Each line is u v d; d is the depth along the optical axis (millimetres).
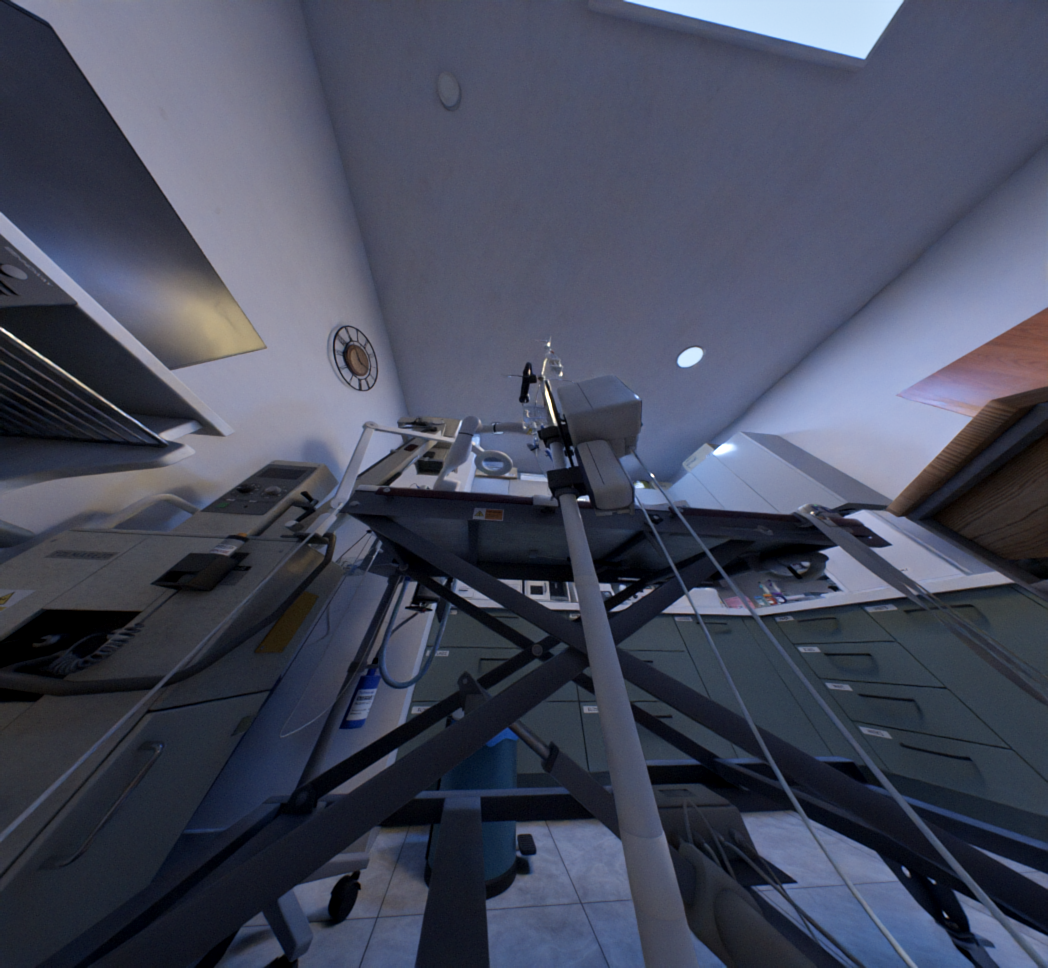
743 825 473
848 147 1200
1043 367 1068
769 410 2262
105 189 414
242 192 847
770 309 1763
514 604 438
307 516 729
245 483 807
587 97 1101
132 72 591
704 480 2425
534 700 353
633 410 388
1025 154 1210
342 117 1150
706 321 1831
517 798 562
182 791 408
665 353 2029
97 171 404
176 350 528
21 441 341
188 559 484
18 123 338
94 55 539
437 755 303
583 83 1074
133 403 407
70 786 302
